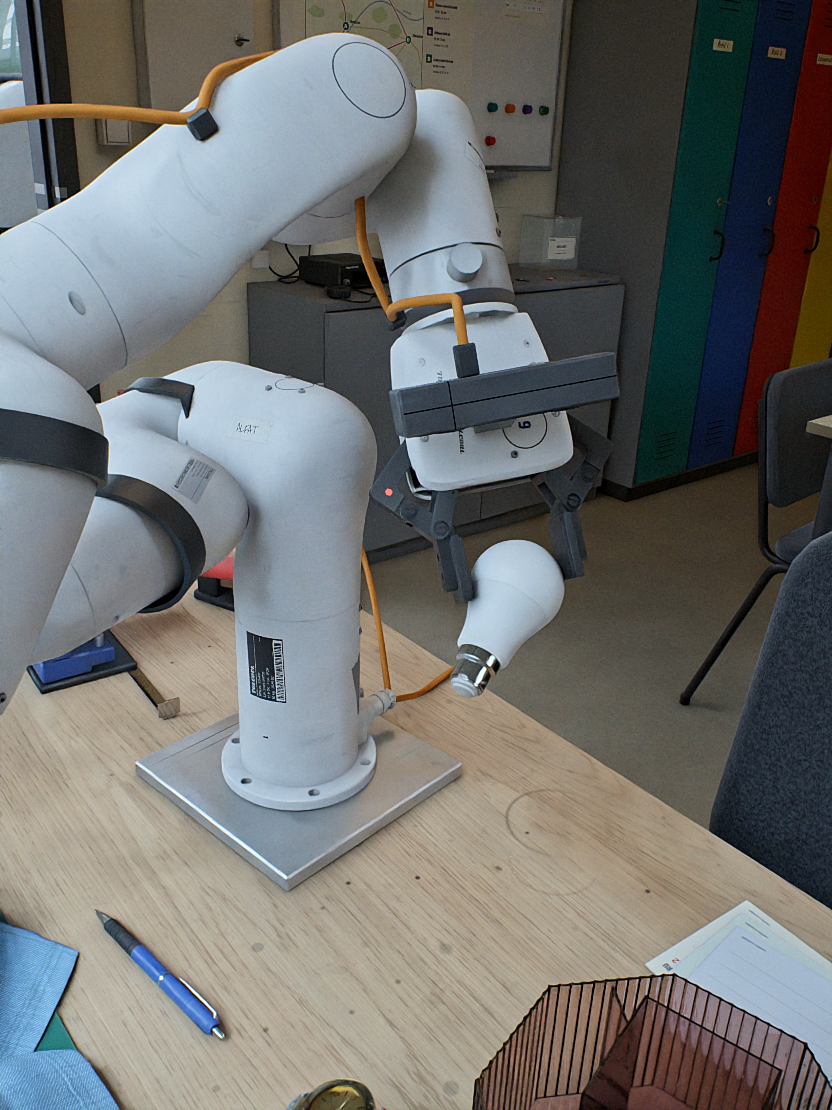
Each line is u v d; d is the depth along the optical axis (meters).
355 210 0.560
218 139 0.467
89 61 2.349
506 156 3.253
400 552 3.015
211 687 0.913
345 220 0.586
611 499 3.563
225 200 0.472
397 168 0.579
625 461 3.492
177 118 0.459
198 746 0.804
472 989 0.604
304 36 2.661
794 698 0.842
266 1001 0.590
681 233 3.170
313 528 0.655
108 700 0.887
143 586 0.572
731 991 0.606
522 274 3.185
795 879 0.869
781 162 3.387
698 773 2.046
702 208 3.196
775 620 0.847
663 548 3.157
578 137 3.328
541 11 3.143
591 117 3.267
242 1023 0.575
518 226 3.409
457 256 0.555
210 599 1.066
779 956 0.633
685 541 3.219
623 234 3.274
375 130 0.501
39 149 2.431
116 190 0.478
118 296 0.472
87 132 2.400
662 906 0.675
